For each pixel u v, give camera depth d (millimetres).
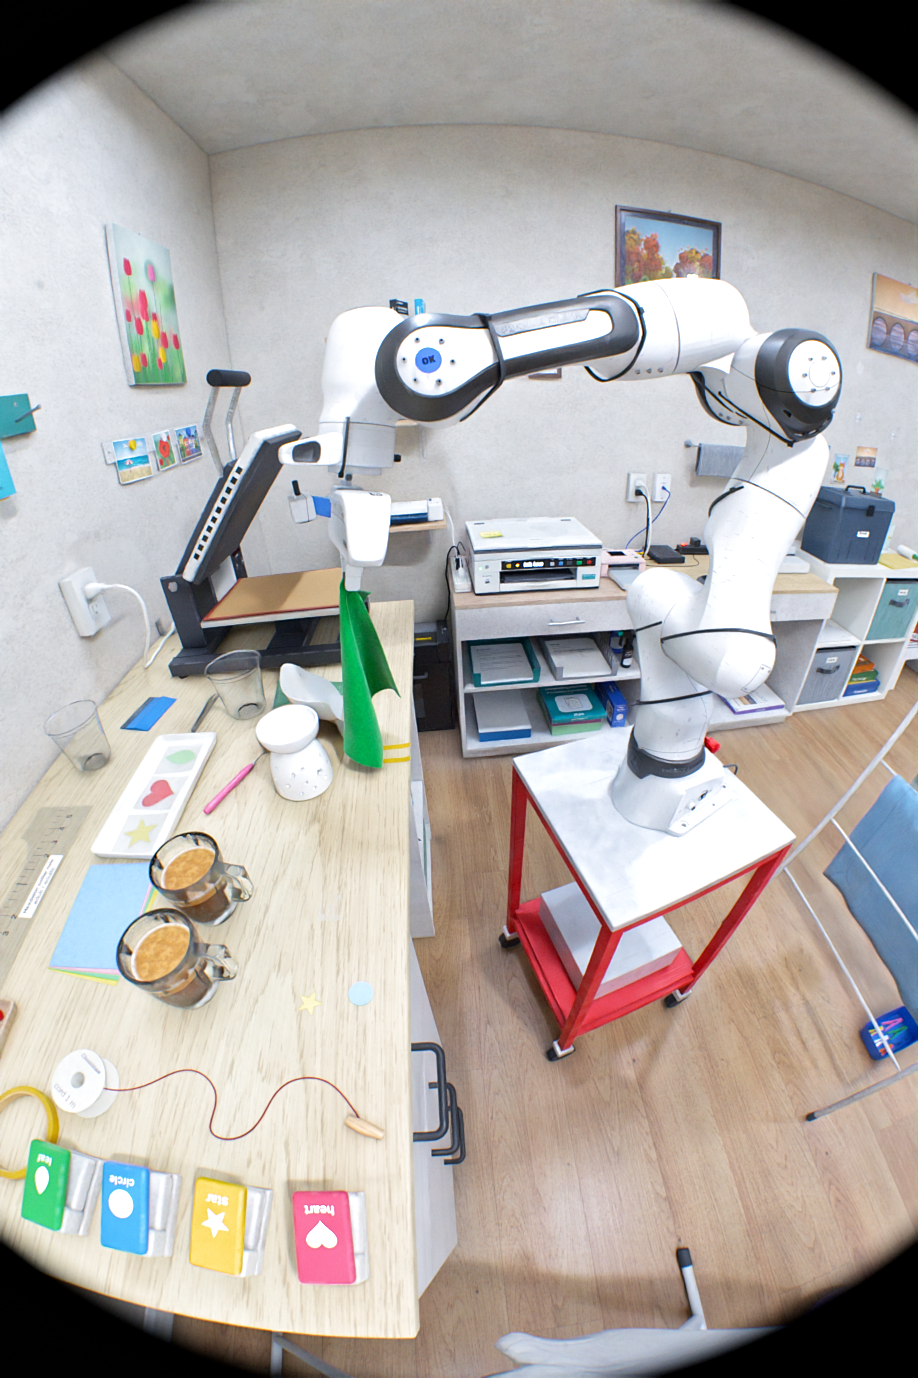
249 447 690
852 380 1607
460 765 1954
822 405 385
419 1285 253
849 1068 828
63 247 595
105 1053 324
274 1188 250
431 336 357
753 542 502
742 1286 487
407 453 1747
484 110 1009
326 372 448
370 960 431
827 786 1680
